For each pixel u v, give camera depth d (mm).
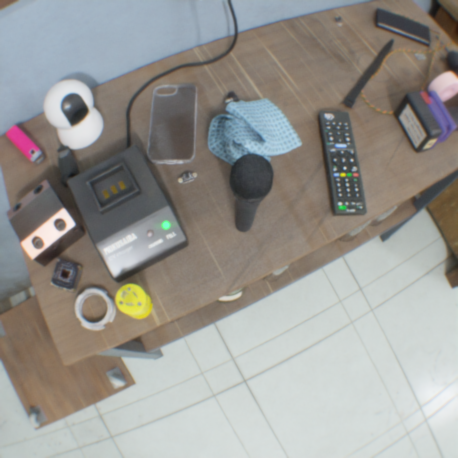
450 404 1227
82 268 559
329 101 667
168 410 1236
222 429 1217
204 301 553
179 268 568
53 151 628
